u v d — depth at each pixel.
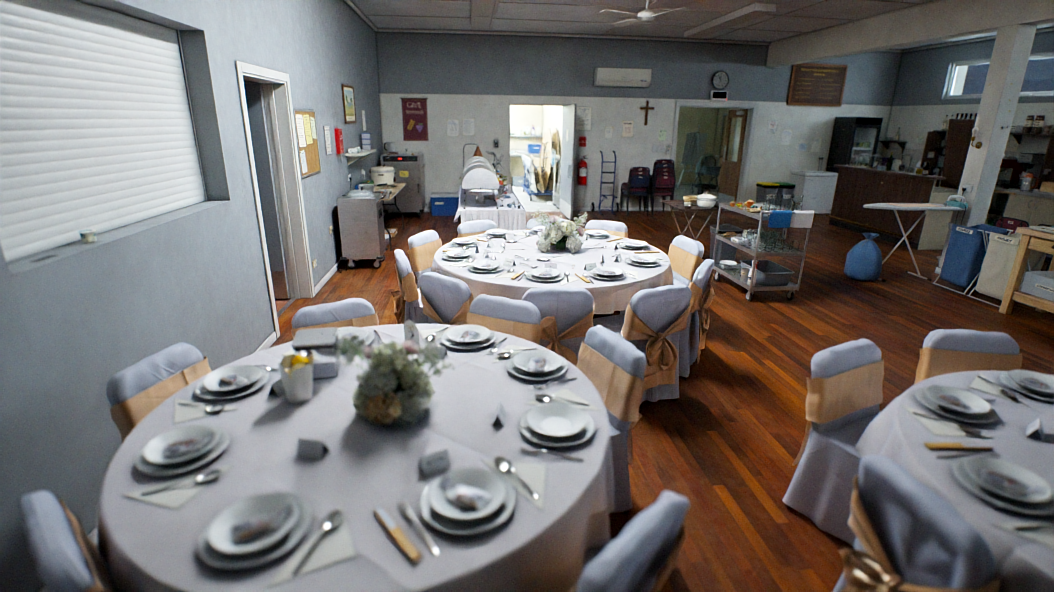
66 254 2.022
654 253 4.023
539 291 2.926
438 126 9.634
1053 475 1.470
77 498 2.008
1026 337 4.379
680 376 3.644
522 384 1.987
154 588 1.103
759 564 2.073
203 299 3.054
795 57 9.022
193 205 3.217
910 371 3.744
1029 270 4.963
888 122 10.589
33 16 2.020
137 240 2.442
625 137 10.088
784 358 3.942
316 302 5.026
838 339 4.305
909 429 1.707
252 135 4.570
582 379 2.031
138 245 2.449
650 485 2.536
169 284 2.704
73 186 2.234
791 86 10.097
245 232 3.657
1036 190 7.265
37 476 1.819
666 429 3.007
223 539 1.190
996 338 2.355
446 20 8.271
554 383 1.997
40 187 2.052
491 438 1.644
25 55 1.982
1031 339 4.337
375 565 1.161
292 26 4.710
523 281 3.271
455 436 1.651
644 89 9.839
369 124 8.382
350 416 1.753
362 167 7.771
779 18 7.626
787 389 3.475
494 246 4.178
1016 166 7.749
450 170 9.913
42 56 2.067
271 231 4.853
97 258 2.167
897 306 5.124
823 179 10.190
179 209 3.069
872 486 1.509
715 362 3.865
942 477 1.468
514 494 1.367
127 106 2.615
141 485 1.395
